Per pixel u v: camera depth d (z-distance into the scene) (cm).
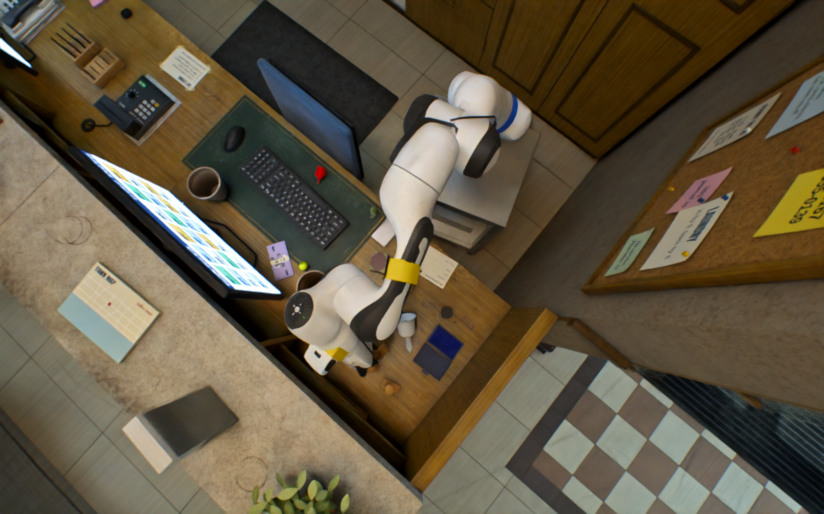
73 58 125.9
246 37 214.1
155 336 80.5
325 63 210.6
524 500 174.6
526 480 175.9
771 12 95.6
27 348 190.1
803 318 32.0
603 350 73.4
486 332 112.5
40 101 127.3
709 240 50.7
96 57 125.8
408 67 209.7
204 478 75.9
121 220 85.2
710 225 52.8
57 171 86.8
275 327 114.0
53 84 128.1
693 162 75.8
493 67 187.4
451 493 175.7
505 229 194.5
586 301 76.3
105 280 81.2
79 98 127.1
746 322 37.1
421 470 79.1
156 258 83.2
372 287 63.4
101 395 185.8
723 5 101.6
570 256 111.2
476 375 93.1
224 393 78.4
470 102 69.1
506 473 176.5
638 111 148.9
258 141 123.3
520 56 169.3
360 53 211.7
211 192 120.0
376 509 74.4
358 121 204.8
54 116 126.2
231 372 79.1
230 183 121.3
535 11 144.8
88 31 131.0
